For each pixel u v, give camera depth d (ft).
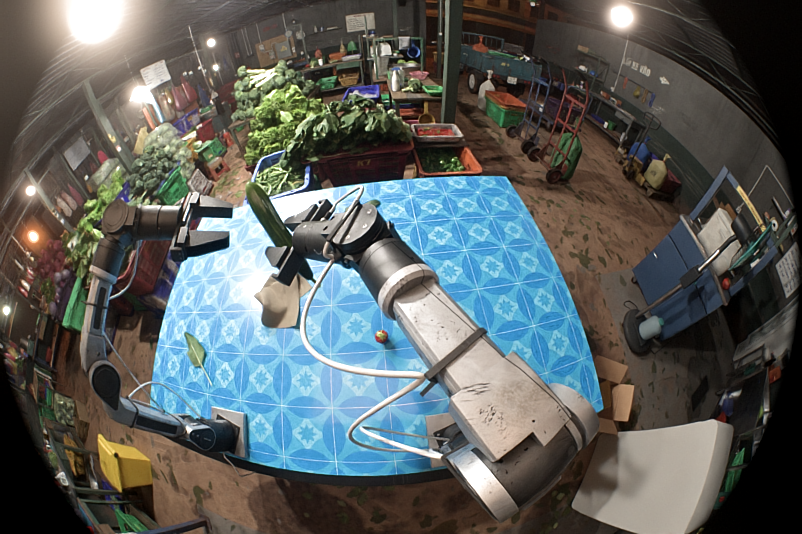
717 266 1.424
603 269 4.761
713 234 1.488
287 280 1.021
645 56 3.927
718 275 1.397
